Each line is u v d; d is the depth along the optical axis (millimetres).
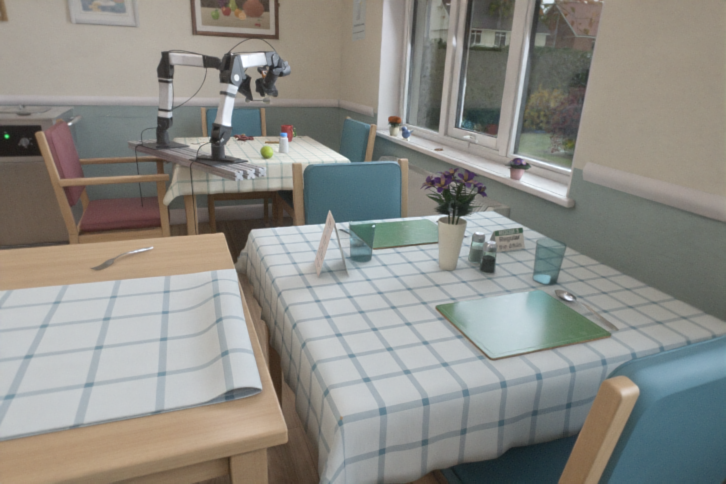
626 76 1470
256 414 735
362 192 1793
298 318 1004
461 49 2586
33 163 2711
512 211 2031
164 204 2356
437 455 825
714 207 1245
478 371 852
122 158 2765
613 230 1564
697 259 1316
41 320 949
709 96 1249
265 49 3634
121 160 2762
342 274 1221
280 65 2369
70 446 661
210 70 3552
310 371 868
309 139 3307
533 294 1139
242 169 2147
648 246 1451
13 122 2615
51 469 624
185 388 777
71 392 757
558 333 974
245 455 731
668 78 1347
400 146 2980
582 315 1051
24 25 3091
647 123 1419
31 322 940
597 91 1574
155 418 718
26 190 2744
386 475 797
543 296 1131
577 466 630
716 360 643
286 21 3618
